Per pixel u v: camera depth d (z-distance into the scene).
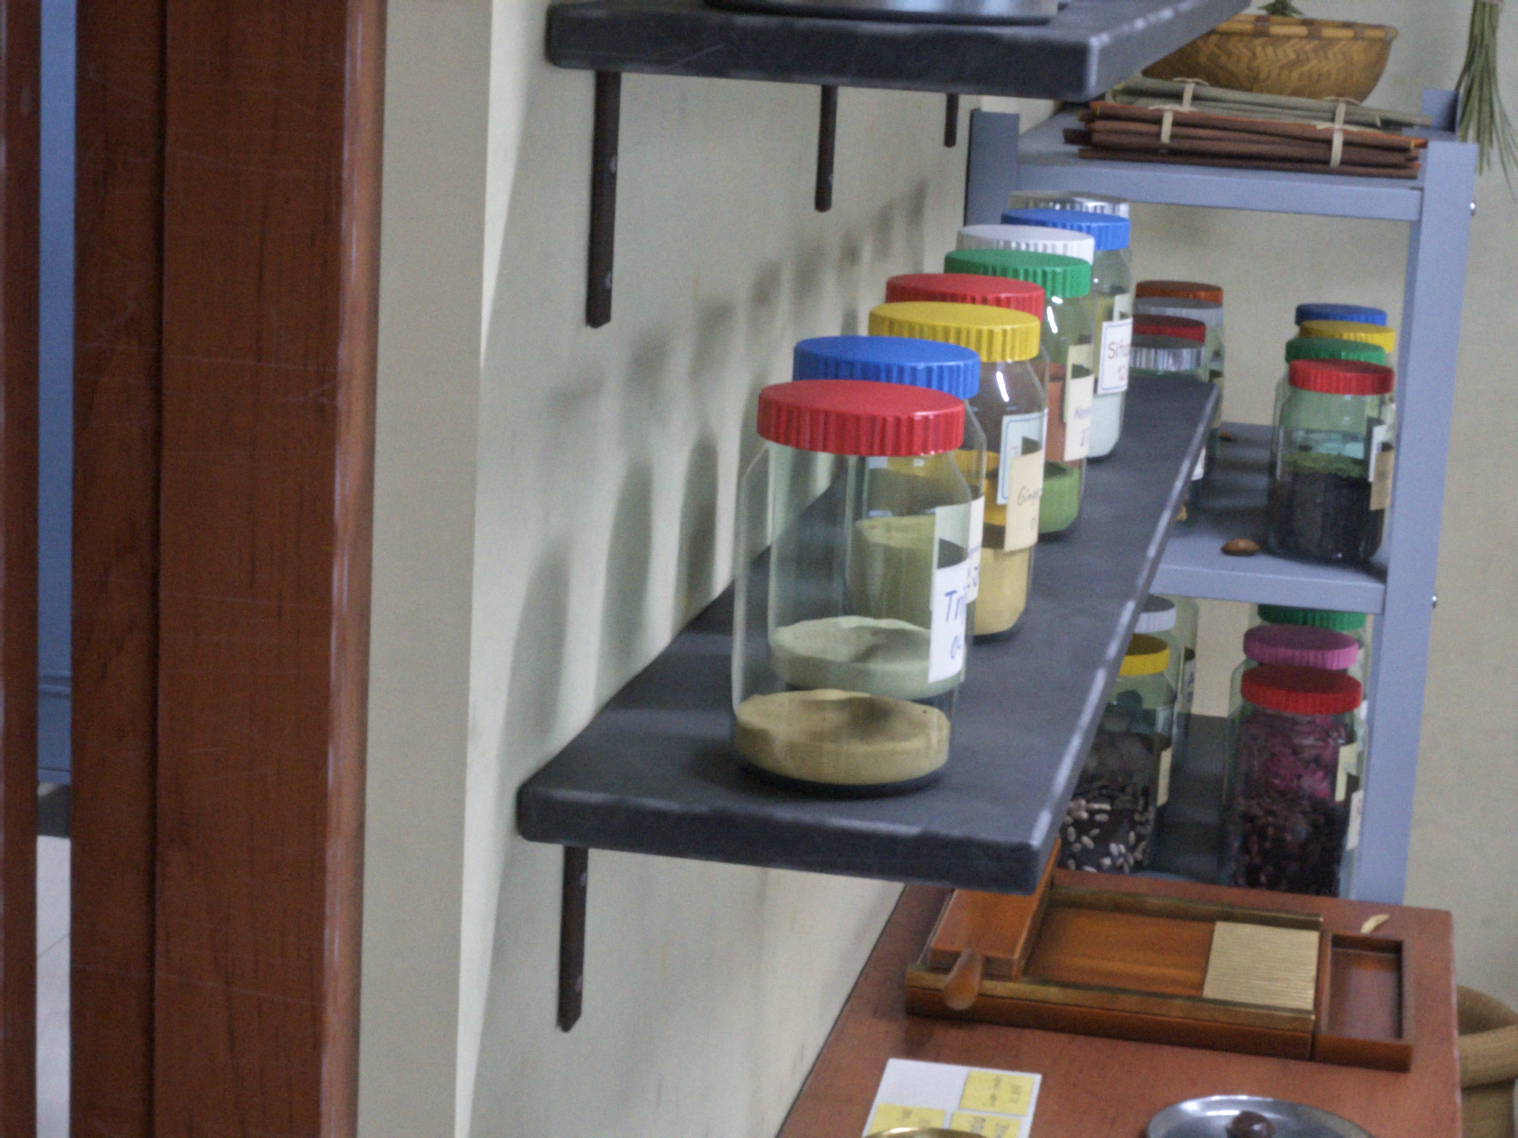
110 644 1.220
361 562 1.213
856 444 1.287
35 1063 1.247
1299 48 2.968
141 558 1.210
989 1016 2.260
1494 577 3.952
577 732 1.415
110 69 1.174
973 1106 2.099
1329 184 2.509
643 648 1.534
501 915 1.312
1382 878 2.605
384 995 1.265
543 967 1.392
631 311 1.444
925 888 2.563
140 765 1.227
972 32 1.214
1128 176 2.537
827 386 1.345
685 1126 1.751
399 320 1.208
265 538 1.187
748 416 1.744
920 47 1.217
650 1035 1.634
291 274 1.165
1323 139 2.600
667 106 1.478
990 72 1.214
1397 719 2.577
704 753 1.373
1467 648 3.976
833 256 1.970
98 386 1.200
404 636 1.233
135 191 1.182
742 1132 1.934
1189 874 2.837
